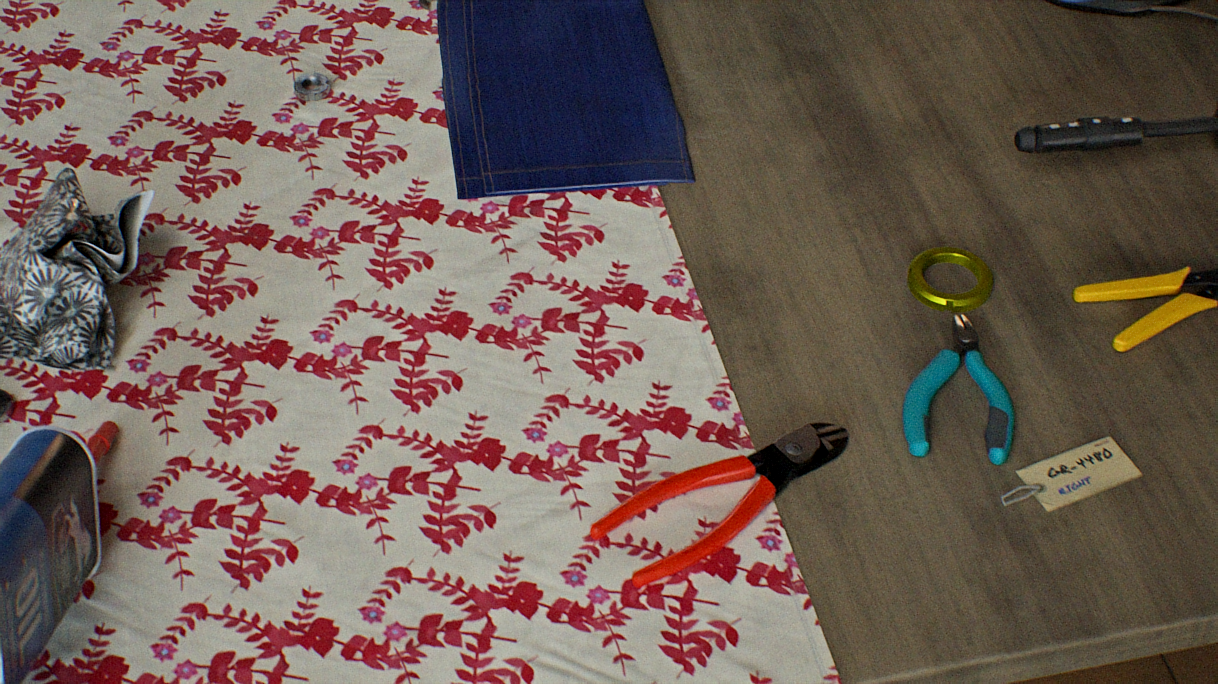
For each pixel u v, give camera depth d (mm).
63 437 1152
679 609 1183
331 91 1524
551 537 1221
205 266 1390
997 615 1181
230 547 1216
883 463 1264
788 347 1336
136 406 1298
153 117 1503
